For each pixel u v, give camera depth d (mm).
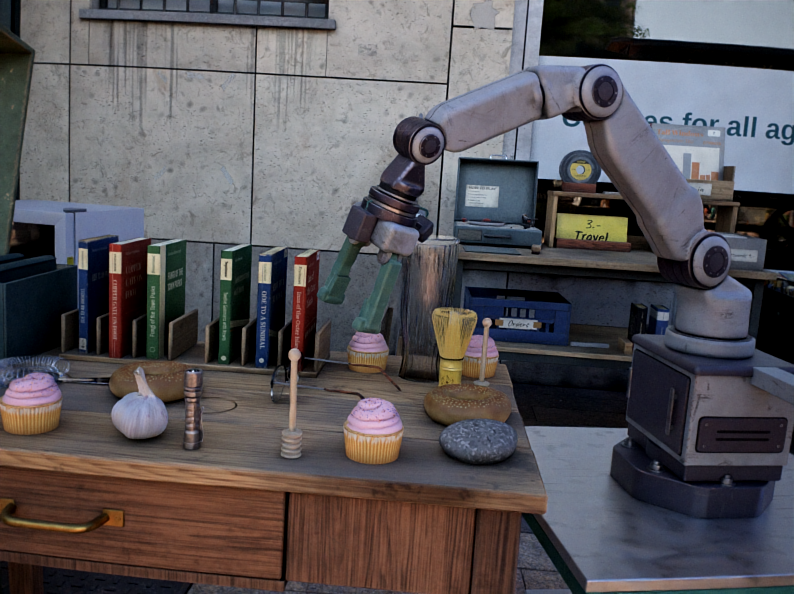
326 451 792
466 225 3212
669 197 1033
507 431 798
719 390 1047
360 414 768
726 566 929
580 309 3876
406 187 887
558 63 3951
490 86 915
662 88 3932
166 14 3781
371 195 899
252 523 767
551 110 940
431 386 1054
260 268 1044
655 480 1094
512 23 3703
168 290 1102
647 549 964
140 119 3904
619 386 3918
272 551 770
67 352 1090
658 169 1018
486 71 3745
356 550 765
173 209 3962
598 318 3876
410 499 727
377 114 3814
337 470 745
